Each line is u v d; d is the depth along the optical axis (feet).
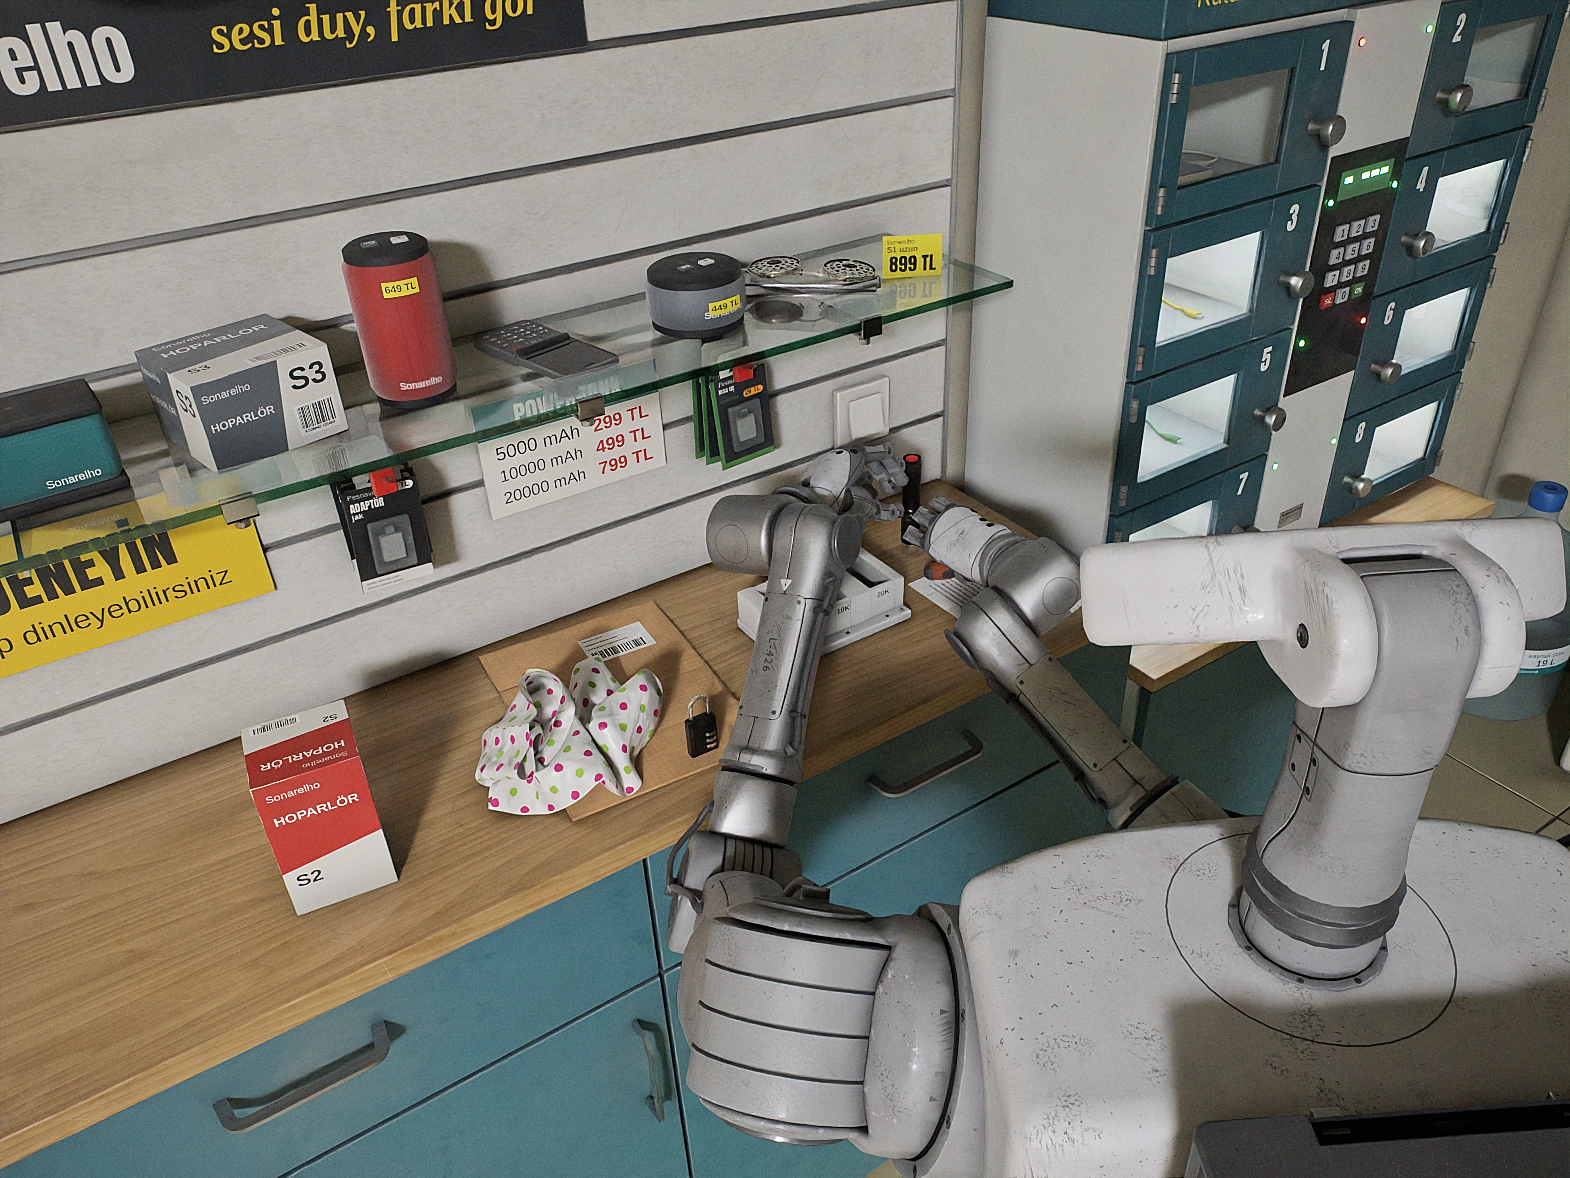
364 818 3.282
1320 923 1.670
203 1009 3.088
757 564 3.618
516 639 4.435
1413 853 1.936
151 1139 3.063
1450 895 1.860
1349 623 1.420
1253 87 4.642
